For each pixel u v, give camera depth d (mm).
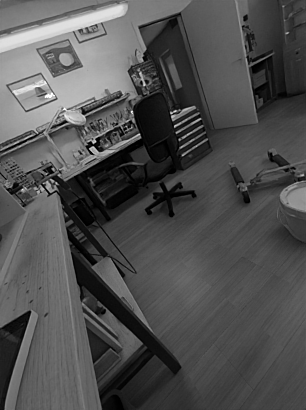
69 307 229
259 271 1012
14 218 730
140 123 1348
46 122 2397
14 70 2141
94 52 2480
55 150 2517
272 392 643
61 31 1708
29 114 2294
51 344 196
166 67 5453
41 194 1006
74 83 2449
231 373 726
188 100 4107
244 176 1874
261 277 981
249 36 3202
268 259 1047
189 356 826
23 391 167
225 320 884
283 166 1463
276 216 1279
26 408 153
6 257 423
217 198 1753
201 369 773
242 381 696
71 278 296
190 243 1412
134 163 1512
